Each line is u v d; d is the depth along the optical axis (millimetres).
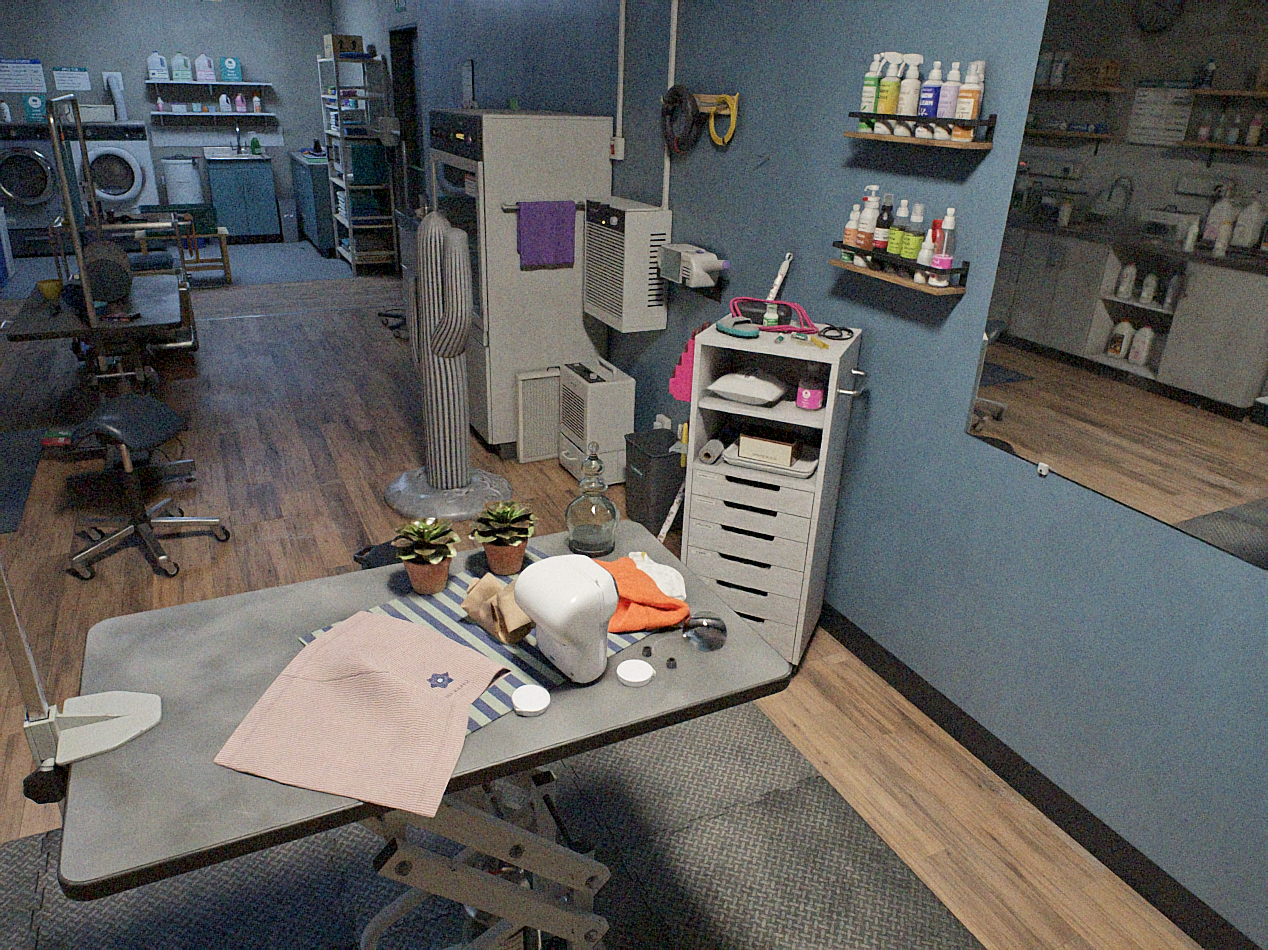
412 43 7185
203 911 1870
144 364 4104
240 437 4357
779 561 2565
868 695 2652
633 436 3600
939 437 2367
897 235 2280
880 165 2406
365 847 2047
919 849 2110
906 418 2470
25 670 1050
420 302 3444
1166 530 1823
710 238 3248
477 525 1487
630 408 3845
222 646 1292
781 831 2137
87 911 1856
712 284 3200
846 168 2531
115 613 2907
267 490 3812
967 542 2334
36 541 3329
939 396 2344
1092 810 2098
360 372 5381
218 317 6485
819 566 2685
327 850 2034
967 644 2391
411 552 1398
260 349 5763
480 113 3653
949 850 2110
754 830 2137
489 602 1309
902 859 2081
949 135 2089
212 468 4004
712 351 2524
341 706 1171
